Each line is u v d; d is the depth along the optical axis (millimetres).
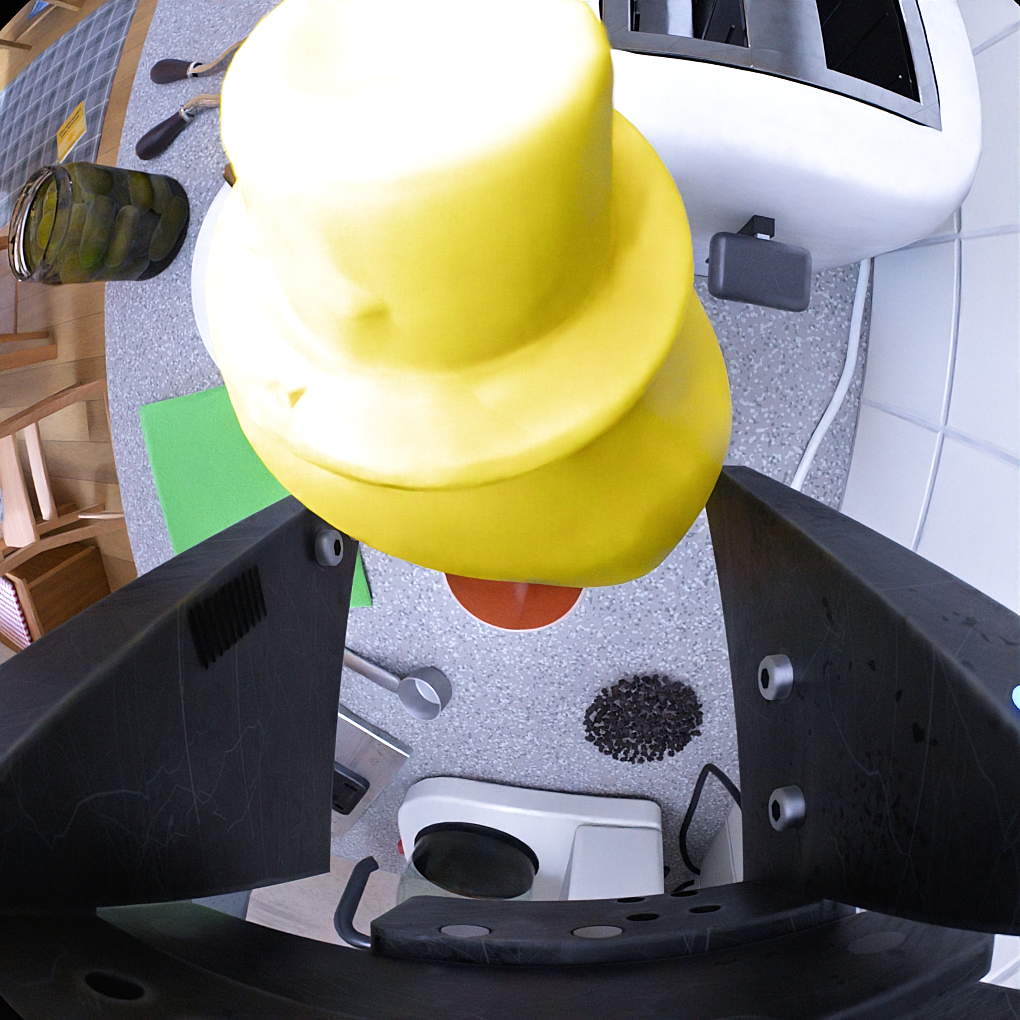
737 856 368
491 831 419
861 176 97
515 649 388
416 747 444
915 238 120
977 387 164
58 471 1575
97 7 799
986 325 151
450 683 409
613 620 368
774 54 87
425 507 51
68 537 1061
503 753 430
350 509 54
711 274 141
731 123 99
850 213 112
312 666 77
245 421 57
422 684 410
